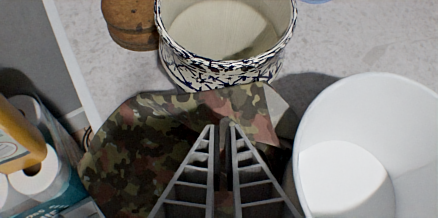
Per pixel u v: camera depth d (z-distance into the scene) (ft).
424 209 0.755
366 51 1.099
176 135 0.939
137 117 0.916
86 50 1.053
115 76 1.023
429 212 0.731
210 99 0.691
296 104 1.016
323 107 0.724
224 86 0.682
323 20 1.137
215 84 0.678
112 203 0.873
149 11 1.011
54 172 2.145
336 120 0.840
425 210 0.749
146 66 1.040
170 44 0.617
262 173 0.391
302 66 1.065
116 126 0.924
